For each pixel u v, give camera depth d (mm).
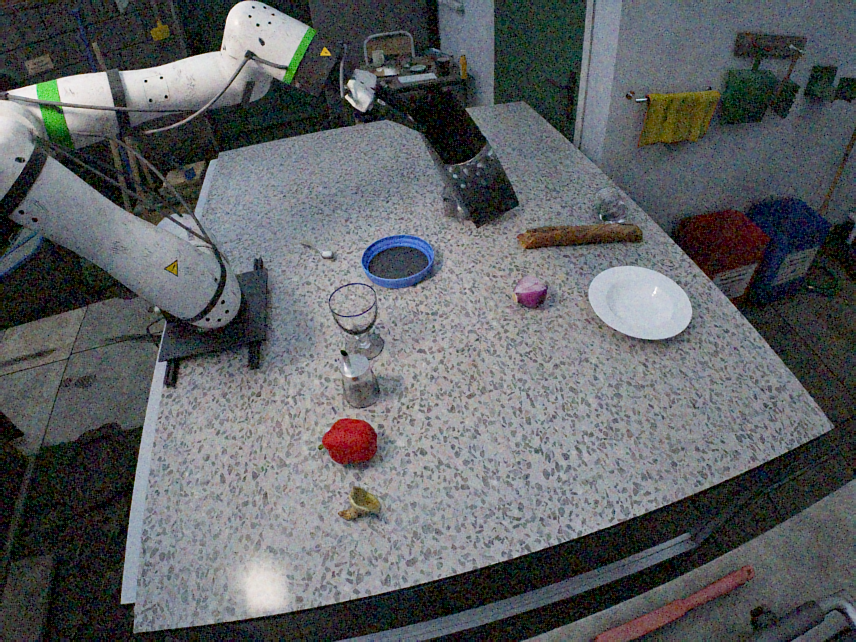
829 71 1589
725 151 1780
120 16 2616
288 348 1002
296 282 1159
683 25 1356
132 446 1807
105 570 1455
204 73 733
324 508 743
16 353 2249
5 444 1618
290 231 1325
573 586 1181
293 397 908
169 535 709
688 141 1700
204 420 877
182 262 718
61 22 2497
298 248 1262
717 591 576
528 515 715
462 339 992
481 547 684
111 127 682
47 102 579
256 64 705
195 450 829
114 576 1404
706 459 751
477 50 2591
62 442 1825
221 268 797
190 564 674
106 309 2463
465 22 2652
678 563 1339
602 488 736
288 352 994
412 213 1347
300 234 1310
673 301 985
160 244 689
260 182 1558
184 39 2965
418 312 1057
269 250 1265
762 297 2107
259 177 1586
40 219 538
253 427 862
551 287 1090
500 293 1085
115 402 1982
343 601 636
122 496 1663
